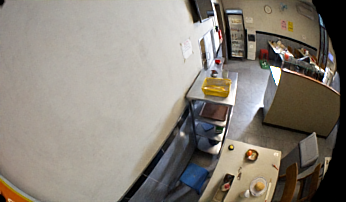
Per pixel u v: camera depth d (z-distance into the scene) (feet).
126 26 1.454
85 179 1.263
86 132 1.287
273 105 3.761
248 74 8.524
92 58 1.201
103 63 1.336
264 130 4.571
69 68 0.999
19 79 0.504
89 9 0.948
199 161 5.118
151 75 2.092
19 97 0.529
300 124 2.608
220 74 3.447
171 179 3.963
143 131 2.187
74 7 0.785
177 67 2.757
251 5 6.362
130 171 2.063
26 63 0.546
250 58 9.994
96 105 1.366
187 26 2.860
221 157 2.894
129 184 2.091
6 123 0.351
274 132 4.092
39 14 0.463
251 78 8.006
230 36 9.420
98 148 1.452
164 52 2.263
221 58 6.005
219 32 6.200
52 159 0.872
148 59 1.955
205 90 2.869
